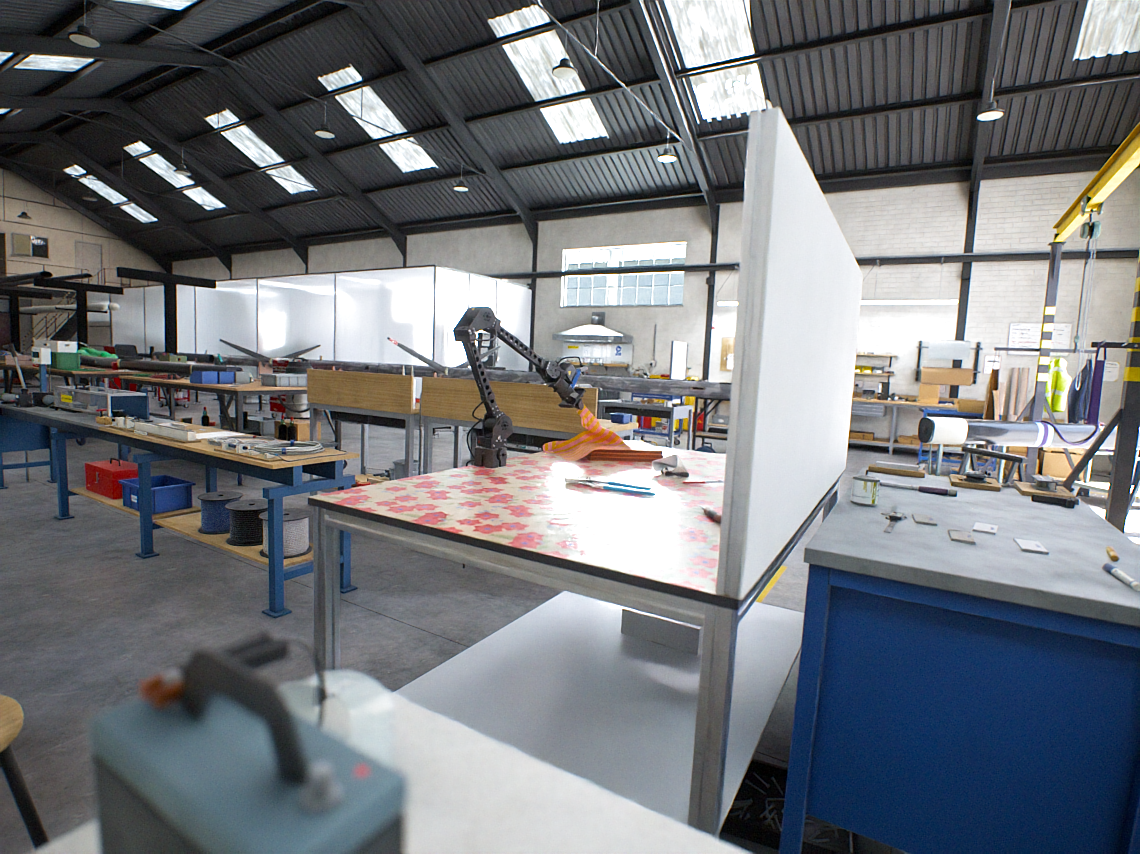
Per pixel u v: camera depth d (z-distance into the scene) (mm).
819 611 1312
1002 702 1178
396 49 10179
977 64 8087
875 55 8392
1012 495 2001
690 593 1048
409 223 16100
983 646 1190
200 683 329
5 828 1494
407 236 16446
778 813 1693
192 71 12682
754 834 1595
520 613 3029
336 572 1611
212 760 301
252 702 301
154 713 337
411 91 11619
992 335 9708
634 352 13110
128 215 20619
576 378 2413
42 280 14300
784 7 8136
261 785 285
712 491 1892
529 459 2353
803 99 9426
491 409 2128
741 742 1663
